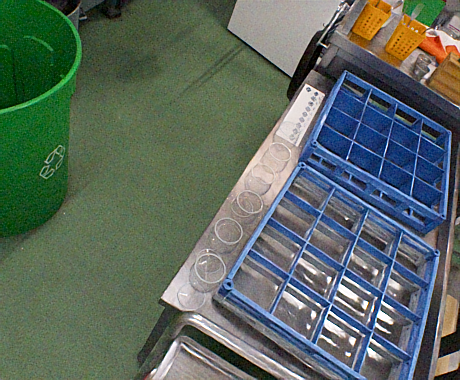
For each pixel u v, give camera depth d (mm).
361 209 1215
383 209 1335
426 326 1110
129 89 2299
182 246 1833
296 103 1526
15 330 1424
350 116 1432
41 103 1092
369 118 1538
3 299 1470
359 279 1044
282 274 987
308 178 1230
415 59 1661
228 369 745
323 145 1415
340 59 1709
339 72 1750
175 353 743
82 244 1693
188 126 2278
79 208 1783
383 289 1050
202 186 2065
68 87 1212
